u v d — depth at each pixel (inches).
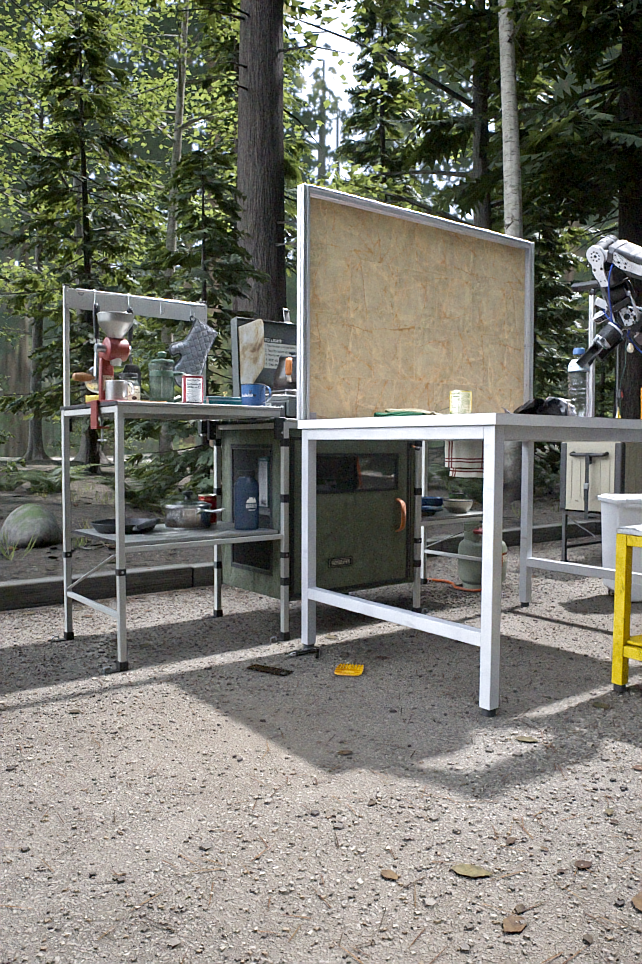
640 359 389.95
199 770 64.83
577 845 52.31
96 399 100.98
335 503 113.74
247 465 116.26
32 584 128.47
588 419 84.96
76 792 60.27
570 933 42.58
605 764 65.95
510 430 77.54
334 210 104.89
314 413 103.03
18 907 44.50
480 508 312.91
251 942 41.93
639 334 90.99
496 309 125.81
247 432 115.68
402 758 67.58
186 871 49.13
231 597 138.77
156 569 143.12
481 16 368.21
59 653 100.58
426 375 116.80
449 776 63.82
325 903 45.73
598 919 43.84
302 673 92.91
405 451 122.45
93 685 87.49
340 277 106.04
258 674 92.39
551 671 93.67
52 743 70.20
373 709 80.04
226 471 120.90
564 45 413.70
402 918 44.21
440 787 61.74
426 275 115.90
